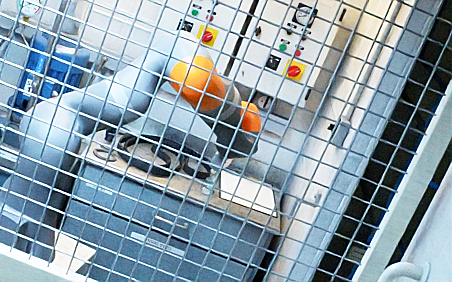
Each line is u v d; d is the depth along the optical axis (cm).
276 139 319.0
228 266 287.8
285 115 315.7
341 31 304.1
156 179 280.8
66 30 309.4
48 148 207.0
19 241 214.3
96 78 315.0
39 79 272.0
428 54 305.0
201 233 284.3
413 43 231.0
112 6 305.6
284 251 276.2
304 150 317.2
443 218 140.5
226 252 286.1
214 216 281.9
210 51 293.0
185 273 289.6
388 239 147.4
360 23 301.6
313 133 311.7
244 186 305.6
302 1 285.4
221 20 289.2
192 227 283.7
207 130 319.4
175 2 287.9
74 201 283.0
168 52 215.5
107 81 214.7
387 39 243.7
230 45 291.9
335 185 246.2
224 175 308.2
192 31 291.0
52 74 284.4
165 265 289.0
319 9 286.0
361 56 274.9
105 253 288.8
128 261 289.4
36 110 213.1
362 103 244.7
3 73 316.2
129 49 310.6
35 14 263.1
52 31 267.1
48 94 280.4
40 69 267.2
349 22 302.8
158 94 315.7
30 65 285.5
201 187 285.7
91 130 220.7
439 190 148.1
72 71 286.0
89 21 307.9
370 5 294.9
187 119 318.4
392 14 240.0
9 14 303.5
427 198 323.6
